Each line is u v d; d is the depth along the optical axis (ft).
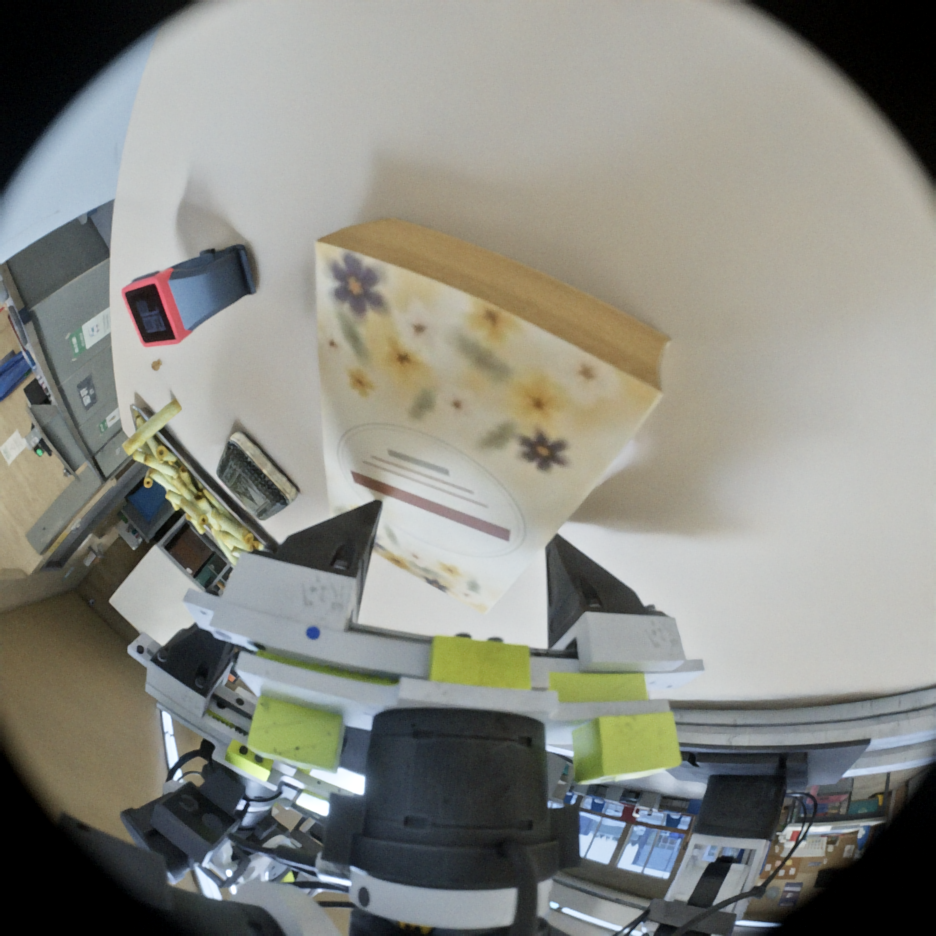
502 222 0.377
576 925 8.813
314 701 0.339
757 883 11.278
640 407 0.317
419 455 0.498
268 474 1.011
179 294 0.474
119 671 11.441
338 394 0.489
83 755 4.371
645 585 0.684
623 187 0.298
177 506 1.943
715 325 0.347
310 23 0.237
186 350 0.872
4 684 3.422
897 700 0.508
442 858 0.203
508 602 0.964
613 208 0.317
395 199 0.402
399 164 0.366
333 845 0.231
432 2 0.203
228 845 0.504
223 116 0.365
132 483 12.535
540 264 0.394
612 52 0.201
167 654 0.564
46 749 3.283
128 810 0.410
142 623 11.183
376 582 1.301
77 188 0.757
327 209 0.443
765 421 0.383
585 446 0.371
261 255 0.544
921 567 0.341
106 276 3.093
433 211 0.397
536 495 0.448
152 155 0.450
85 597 14.995
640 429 0.479
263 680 0.312
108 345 4.369
